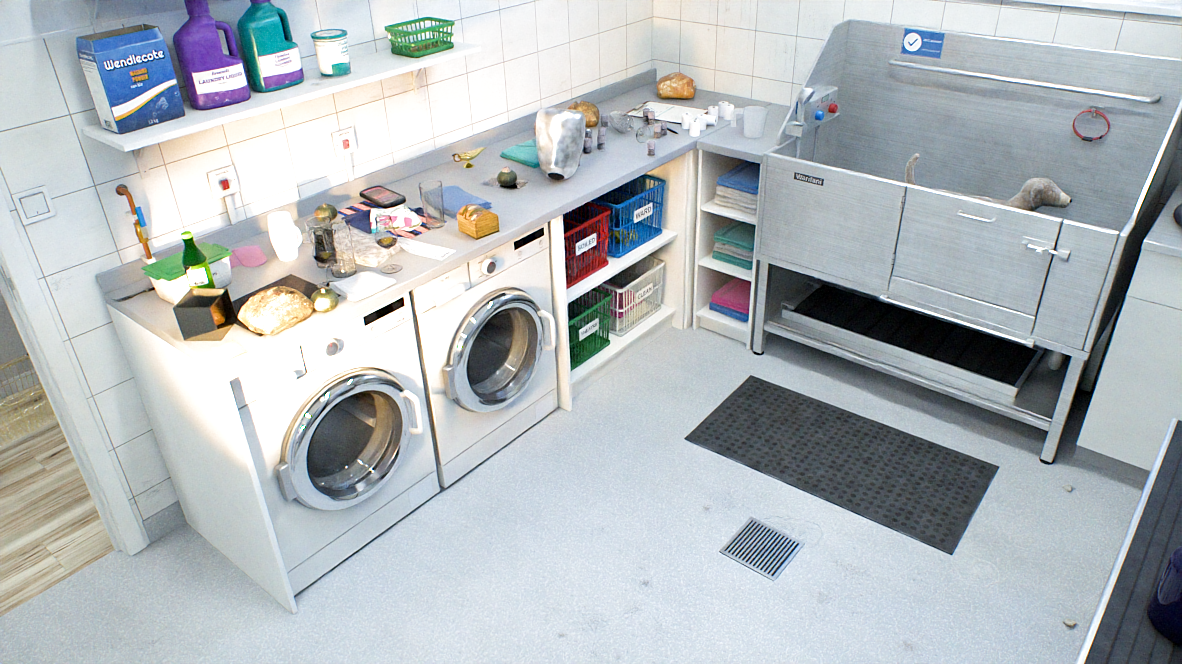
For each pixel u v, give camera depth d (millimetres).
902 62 3322
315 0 2694
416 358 2698
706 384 3534
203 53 2322
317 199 2900
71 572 2737
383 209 2866
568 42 3661
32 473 3161
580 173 3160
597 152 3348
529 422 3279
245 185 2704
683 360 3692
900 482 2989
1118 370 2792
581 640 2462
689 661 2392
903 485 2975
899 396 3428
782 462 3096
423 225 2787
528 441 3245
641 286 3956
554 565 2709
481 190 3043
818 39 3592
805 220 3243
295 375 2316
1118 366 2787
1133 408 2812
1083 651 1404
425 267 2537
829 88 3440
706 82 4031
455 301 2749
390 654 2438
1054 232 2682
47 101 2203
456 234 2730
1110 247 2596
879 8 3379
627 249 3507
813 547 2745
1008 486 2964
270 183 2770
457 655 2429
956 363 3290
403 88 3063
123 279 2474
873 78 3480
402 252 2628
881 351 3414
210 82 2362
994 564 2665
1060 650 2391
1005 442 3167
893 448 3147
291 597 2538
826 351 3480
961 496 2921
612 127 3606
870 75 3483
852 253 3172
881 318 3586
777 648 2421
